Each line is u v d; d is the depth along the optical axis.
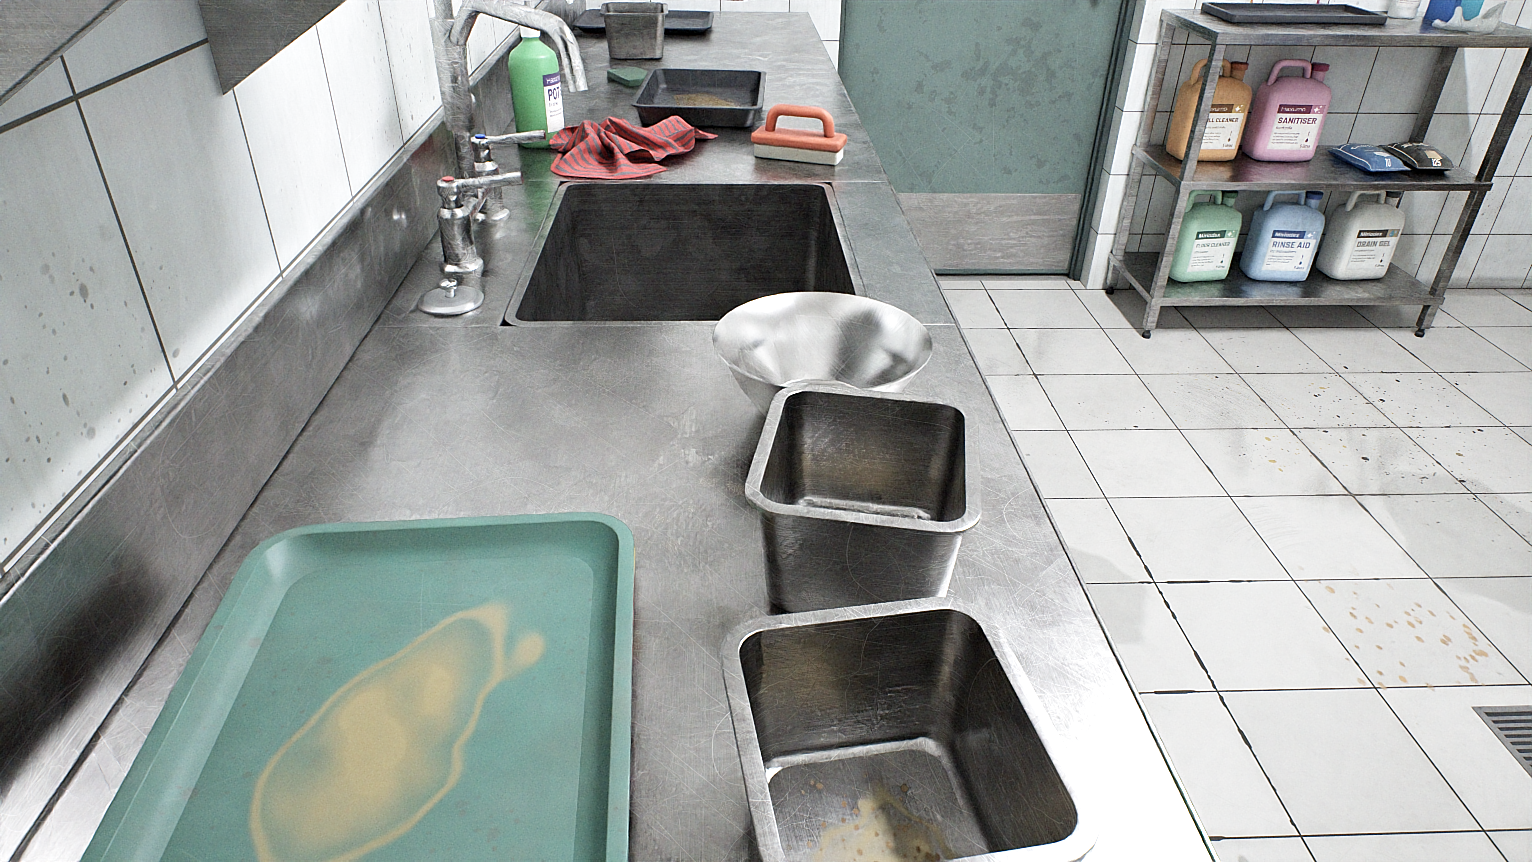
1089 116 3.131
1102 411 2.639
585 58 2.222
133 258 0.645
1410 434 2.565
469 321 1.058
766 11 2.821
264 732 0.562
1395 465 2.438
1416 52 2.963
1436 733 1.714
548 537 0.707
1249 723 1.725
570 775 0.540
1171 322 3.122
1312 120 2.862
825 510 0.613
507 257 1.213
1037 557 0.733
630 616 0.624
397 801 0.524
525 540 0.705
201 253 0.730
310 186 0.926
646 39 2.195
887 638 0.542
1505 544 2.174
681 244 1.521
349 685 0.592
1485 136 3.112
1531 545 2.173
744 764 0.447
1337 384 2.791
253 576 0.654
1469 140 3.116
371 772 0.539
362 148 1.063
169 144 0.689
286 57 0.877
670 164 1.551
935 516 0.763
